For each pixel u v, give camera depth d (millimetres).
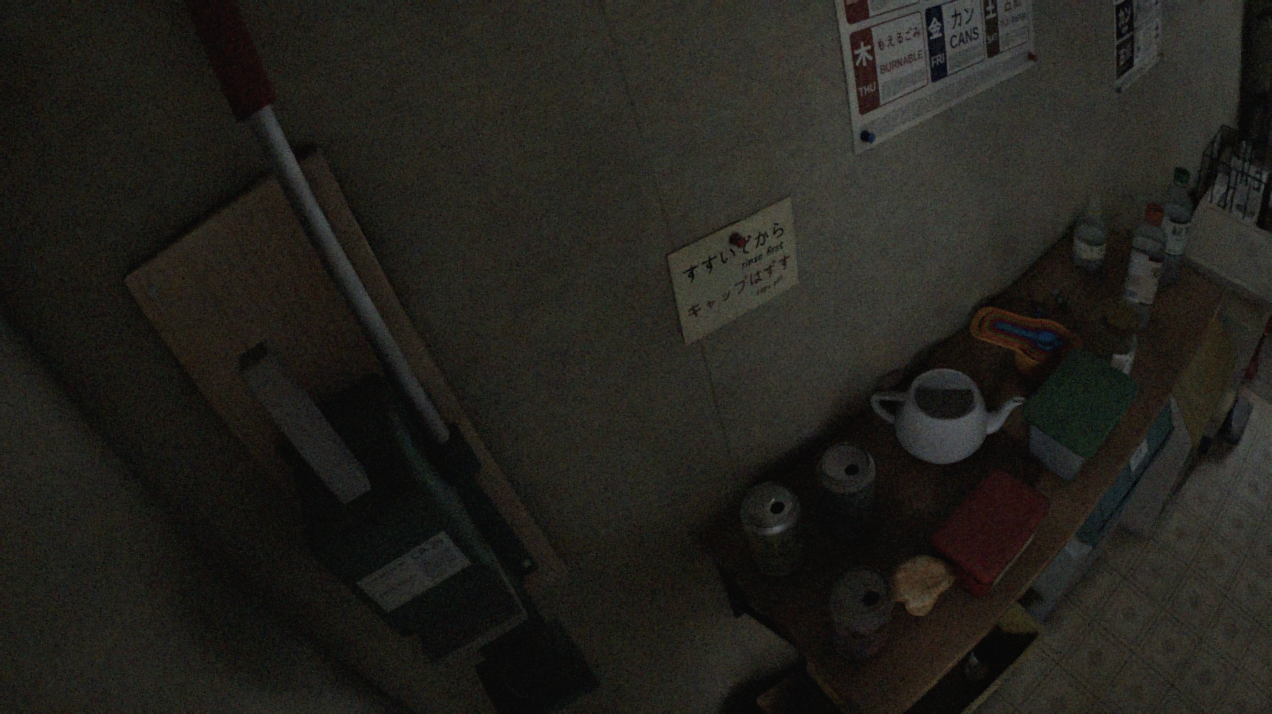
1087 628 1201
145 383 400
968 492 751
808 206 670
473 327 536
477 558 426
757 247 656
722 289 657
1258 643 919
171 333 380
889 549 730
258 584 526
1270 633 915
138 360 390
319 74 384
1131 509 1303
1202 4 1161
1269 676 838
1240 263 1115
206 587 441
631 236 576
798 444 854
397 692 688
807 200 665
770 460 837
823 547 761
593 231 554
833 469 703
